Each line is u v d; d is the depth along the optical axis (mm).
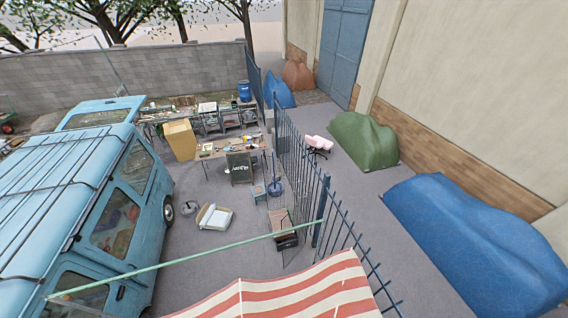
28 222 1558
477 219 2837
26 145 2458
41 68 6247
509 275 2296
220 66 7700
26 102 6695
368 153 4542
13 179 1986
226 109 5588
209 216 3604
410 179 3493
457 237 2773
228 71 7903
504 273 2334
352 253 1437
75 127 6121
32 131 5806
